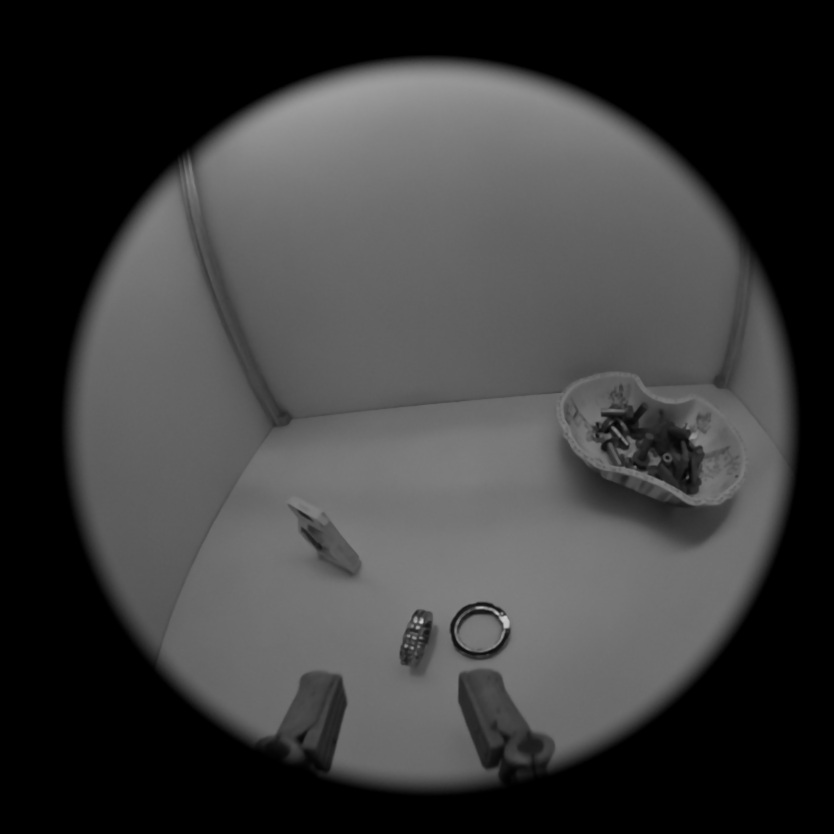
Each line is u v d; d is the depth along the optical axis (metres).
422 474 0.533
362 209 0.436
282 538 0.463
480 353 0.612
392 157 0.365
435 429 0.627
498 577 0.354
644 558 0.309
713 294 0.405
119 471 0.293
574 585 0.316
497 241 0.458
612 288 0.474
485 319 0.562
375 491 0.520
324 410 0.756
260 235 0.463
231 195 0.390
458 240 0.466
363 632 0.318
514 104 0.264
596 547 0.348
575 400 0.509
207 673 0.240
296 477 0.587
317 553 0.430
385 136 0.335
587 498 0.416
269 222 0.445
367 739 0.191
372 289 0.542
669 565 0.284
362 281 0.532
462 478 0.507
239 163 0.339
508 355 0.607
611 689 0.188
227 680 0.239
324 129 0.316
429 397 0.698
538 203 0.397
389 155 0.362
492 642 0.284
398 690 0.248
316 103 0.268
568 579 0.325
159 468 0.392
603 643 0.241
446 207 0.426
